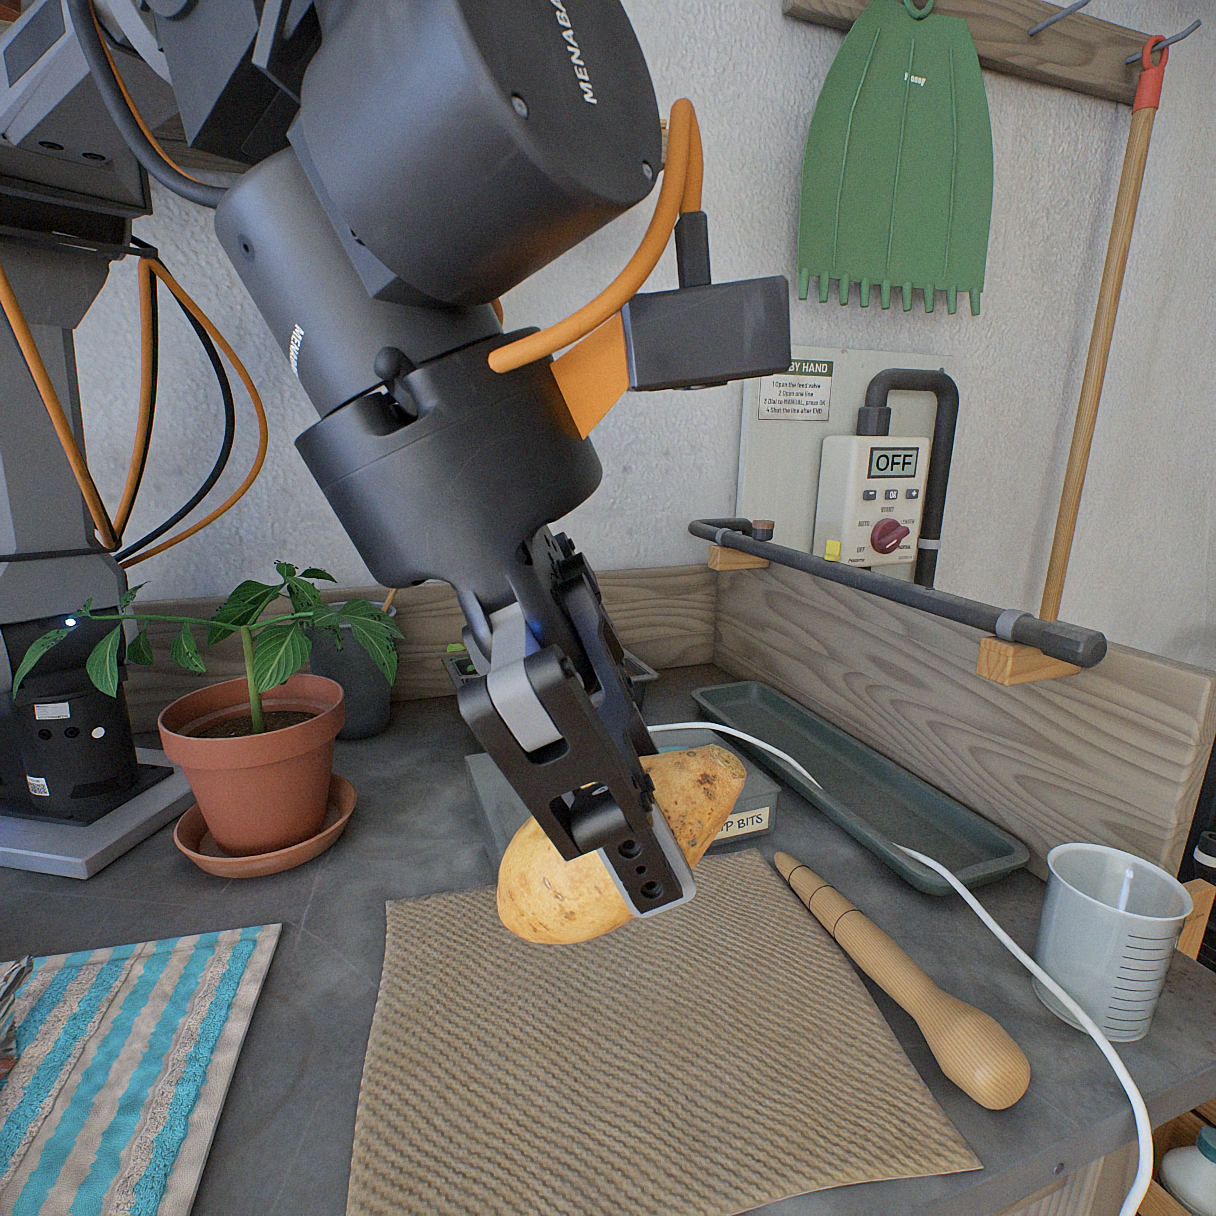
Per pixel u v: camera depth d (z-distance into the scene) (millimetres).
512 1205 254
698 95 704
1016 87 834
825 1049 319
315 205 151
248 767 410
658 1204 254
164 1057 308
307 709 505
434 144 119
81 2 194
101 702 475
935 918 408
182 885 428
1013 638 387
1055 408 991
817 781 556
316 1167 267
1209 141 964
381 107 119
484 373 160
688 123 161
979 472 970
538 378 172
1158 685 368
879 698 569
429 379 155
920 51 733
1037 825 442
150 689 626
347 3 132
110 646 379
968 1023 298
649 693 745
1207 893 937
